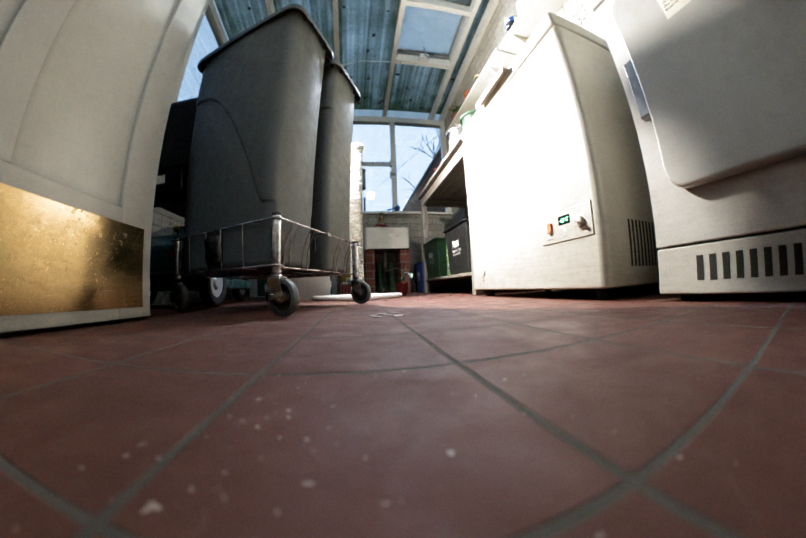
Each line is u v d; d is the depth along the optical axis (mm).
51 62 146
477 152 1233
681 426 62
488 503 59
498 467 74
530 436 89
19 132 127
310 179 781
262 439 94
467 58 2338
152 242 914
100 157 328
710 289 302
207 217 680
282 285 597
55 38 133
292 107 667
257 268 666
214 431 94
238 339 312
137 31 329
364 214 3128
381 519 57
